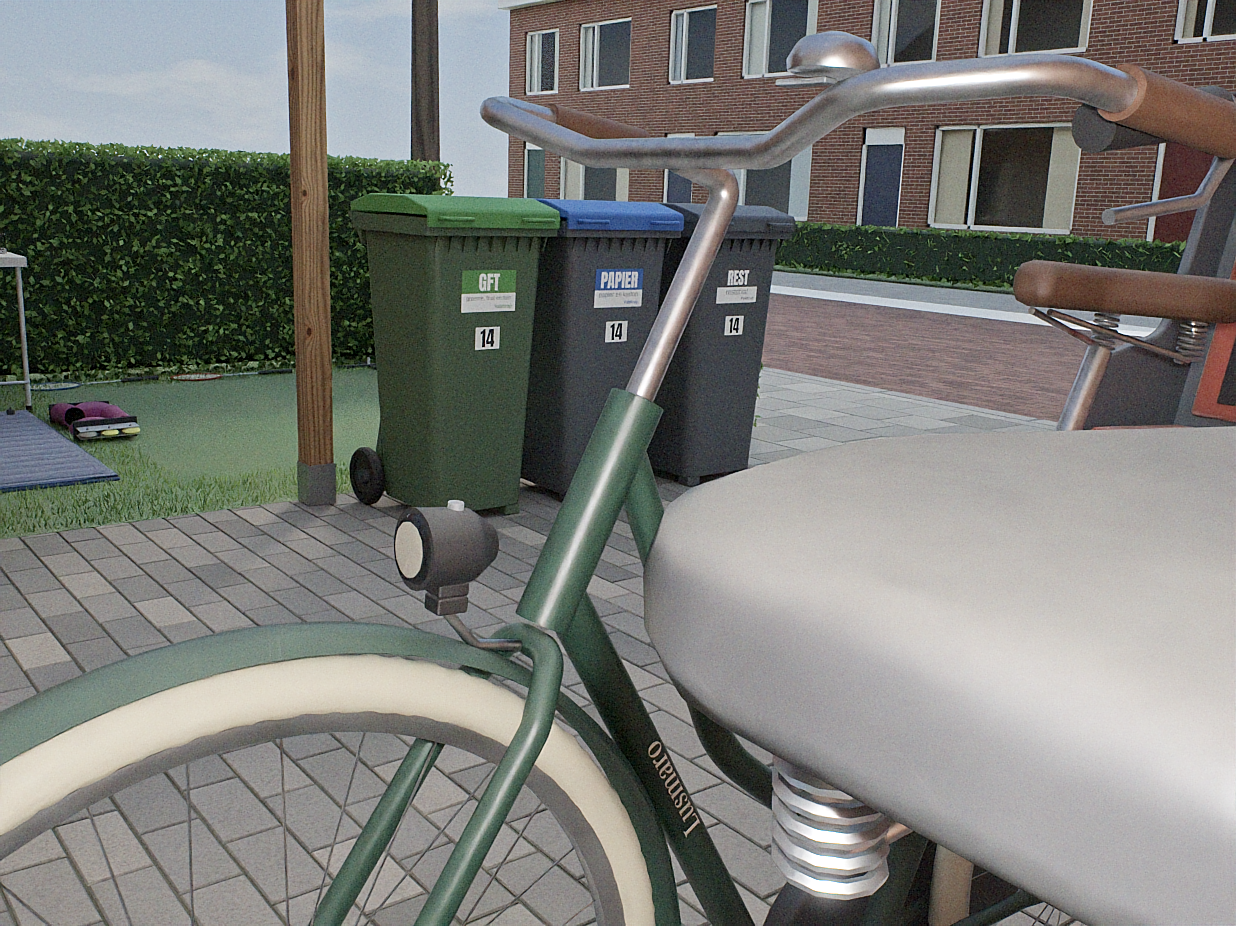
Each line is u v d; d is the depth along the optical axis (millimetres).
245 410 5671
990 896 1392
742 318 4443
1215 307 1190
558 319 4012
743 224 4291
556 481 4178
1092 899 180
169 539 3609
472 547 786
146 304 6535
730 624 235
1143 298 1184
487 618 3038
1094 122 721
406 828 2032
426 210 3510
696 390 4393
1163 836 166
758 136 781
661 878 1008
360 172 7127
